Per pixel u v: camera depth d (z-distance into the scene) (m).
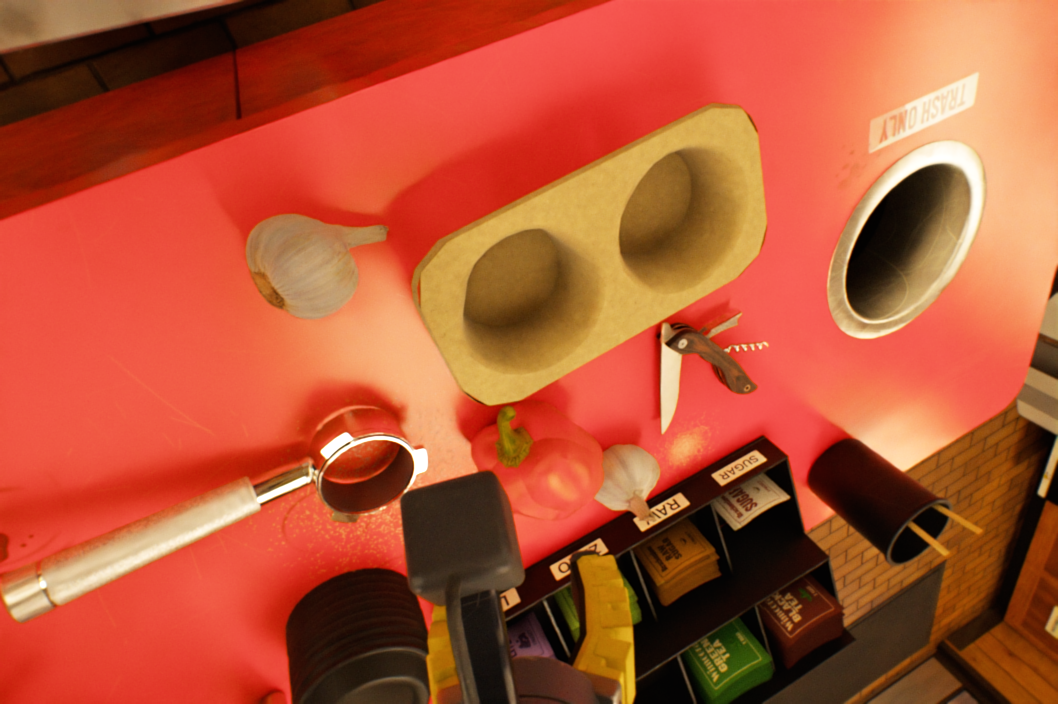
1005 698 3.622
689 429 0.539
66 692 0.401
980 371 0.705
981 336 0.670
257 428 0.370
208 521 0.347
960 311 0.630
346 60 0.551
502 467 0.404
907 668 3.919
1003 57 0.485
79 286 0.298
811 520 0.704
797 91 0.419
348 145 0.318
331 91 0.326
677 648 0.539
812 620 0.565
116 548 0.325
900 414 0.676
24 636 0.370
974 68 0.478
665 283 0.392
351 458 0.408
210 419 0.356
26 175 0.478
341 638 0.408
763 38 0.389
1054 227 0.629
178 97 0.633
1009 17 0.468
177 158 0.290
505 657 0.147
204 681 0.444
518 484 0.394
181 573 0.395
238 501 0.356
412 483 0.439
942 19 0.442
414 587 0.133
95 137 0.550
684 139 0.343
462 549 0.135
